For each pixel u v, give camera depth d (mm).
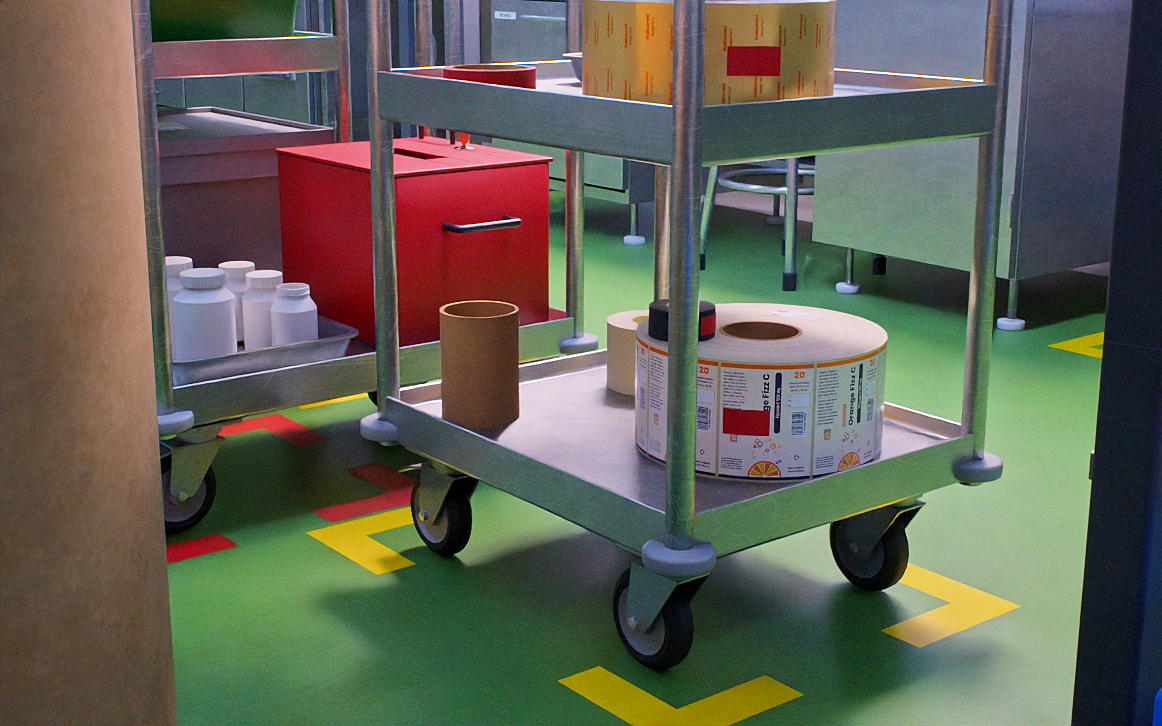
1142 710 621
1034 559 1740
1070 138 2746
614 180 3520
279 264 2321
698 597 1634
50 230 815
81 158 839
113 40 877
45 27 799
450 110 1508
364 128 4761
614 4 1368
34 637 833
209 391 1744
